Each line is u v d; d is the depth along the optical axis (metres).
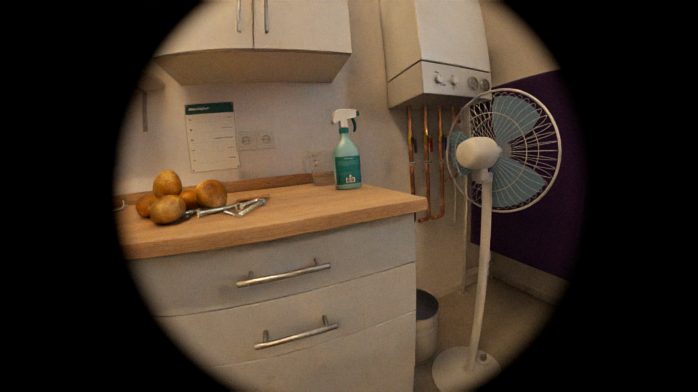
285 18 0.626
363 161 1.094
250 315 0.394
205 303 0.363
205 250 0.331
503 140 0.594
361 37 1.020
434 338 0.902
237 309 0.385
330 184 0.880
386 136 1.125
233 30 0.578
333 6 0.672
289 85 0.932
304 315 0.434
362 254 0.466
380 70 1.074
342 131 0.678
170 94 0.767
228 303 0.378
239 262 0.379
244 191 0.878
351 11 0.987
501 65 1.269
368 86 1.061
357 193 0.605
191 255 0.348
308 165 1.000
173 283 0.340
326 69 0.834
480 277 0.712
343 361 0.481
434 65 0.841
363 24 1.016
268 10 0.604
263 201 0.528
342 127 0.680
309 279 0.429
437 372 0.822
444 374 0.800
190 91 0.795
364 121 1.073
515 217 0.969
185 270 0.346
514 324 1.022
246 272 0.385
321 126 1.002
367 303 0.484
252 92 0.882
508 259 1.410
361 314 0.482
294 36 0.643
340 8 0.681
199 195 0.469
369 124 1.084
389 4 0.940
